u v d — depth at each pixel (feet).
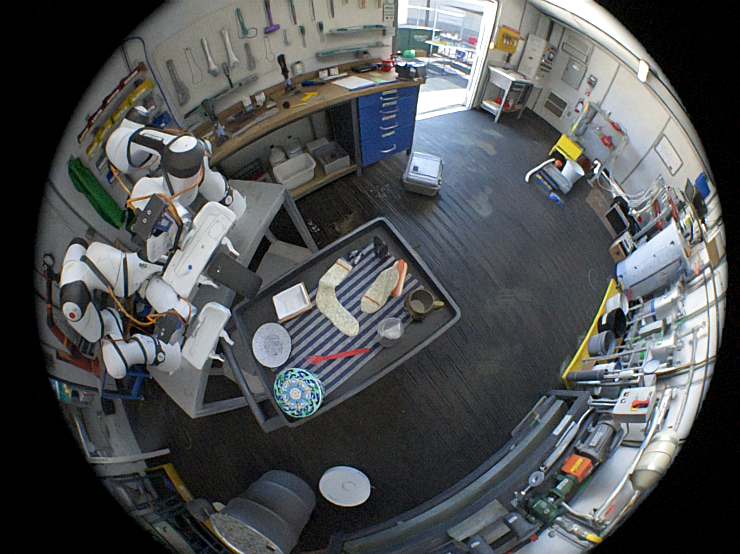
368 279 2.450
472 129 7.855
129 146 0.575
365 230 2.597
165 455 2.775
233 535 0.959
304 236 4.123
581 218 6.240
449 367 4.479
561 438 2.382
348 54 4.030
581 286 5.162
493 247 5.594
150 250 0.768
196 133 3.413
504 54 5.581
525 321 4.823
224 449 3.439
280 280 2.320
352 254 2.491
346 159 5.655
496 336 4.710
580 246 5.728
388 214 5.928
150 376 3.637
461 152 7.102
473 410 4.078
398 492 3.307
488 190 6.394
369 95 4.021
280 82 3.855
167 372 1.811
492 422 3.928
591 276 5.295
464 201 6.166
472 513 1.991
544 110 8.853
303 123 5.484
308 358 2.124
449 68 11.687
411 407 4.162
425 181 5.707
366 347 2.179
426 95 9.123
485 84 7.117
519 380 4.274
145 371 3.895
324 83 3.884
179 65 1.504
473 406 4.115
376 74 4.211
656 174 3.530
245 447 3.566
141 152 0.701
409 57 12.995
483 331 4.764
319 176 5.776
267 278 4.354
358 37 3.537
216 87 2.781
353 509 3.068
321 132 6.174
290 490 2.740
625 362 3.004
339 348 2.171
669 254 2.269
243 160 5.225
